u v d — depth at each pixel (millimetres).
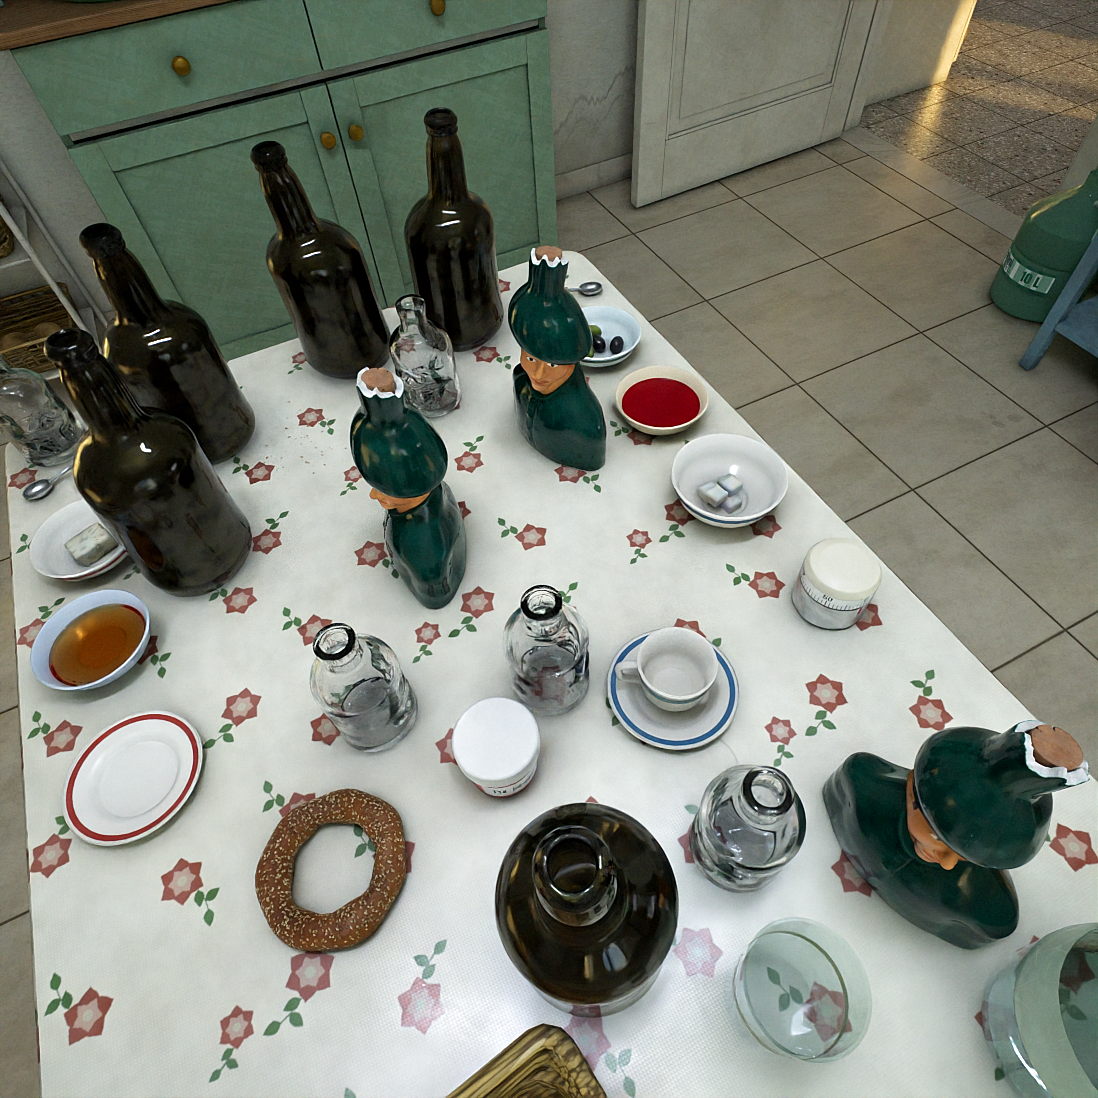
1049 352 1922
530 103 1810
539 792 555
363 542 708
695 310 2106
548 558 686
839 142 2648
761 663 610
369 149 1715
